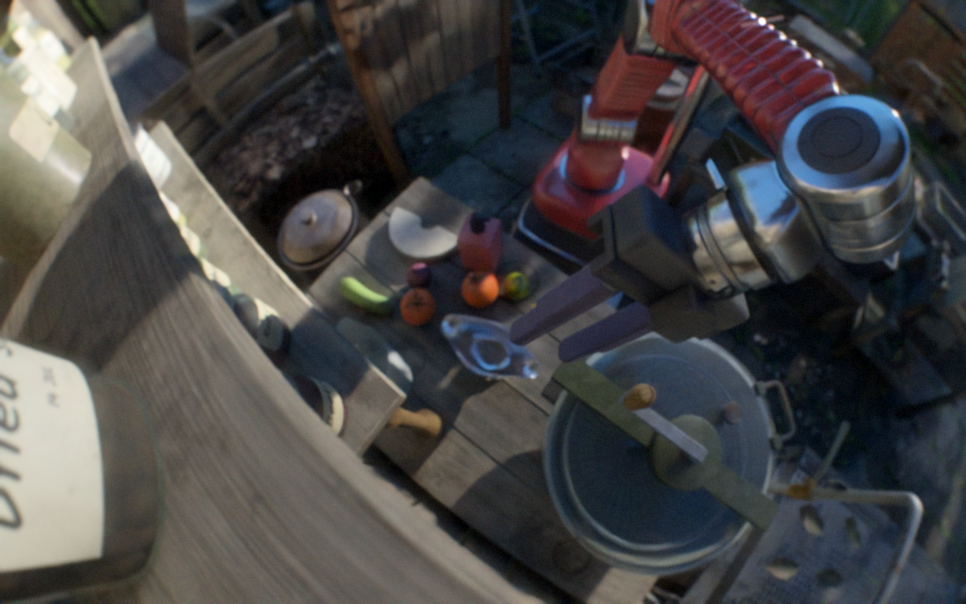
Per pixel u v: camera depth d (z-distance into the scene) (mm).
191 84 879
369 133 1408
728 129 1350
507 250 895
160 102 797
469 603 90
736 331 1793
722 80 221
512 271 881
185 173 442
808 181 148
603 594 703
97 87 139
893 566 316
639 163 968
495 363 784
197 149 1188
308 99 1259
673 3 272
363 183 1598
